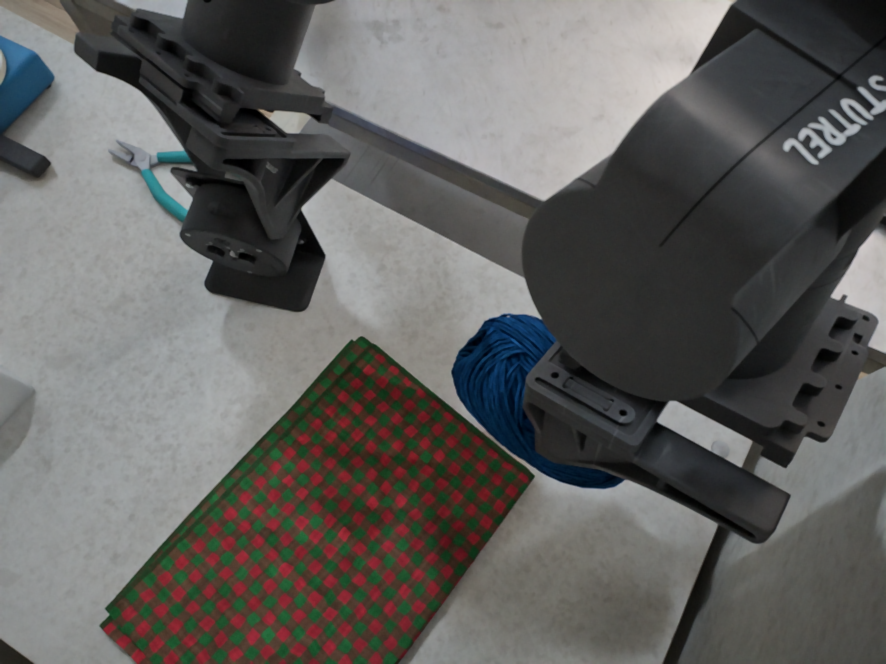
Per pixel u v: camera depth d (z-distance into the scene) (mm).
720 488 225
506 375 312
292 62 331
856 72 128
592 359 163
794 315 203
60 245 504
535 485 434
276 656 392
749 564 385
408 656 396
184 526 422
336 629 397
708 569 441
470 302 485
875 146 119
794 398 222
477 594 409
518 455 342
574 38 676
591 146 625
